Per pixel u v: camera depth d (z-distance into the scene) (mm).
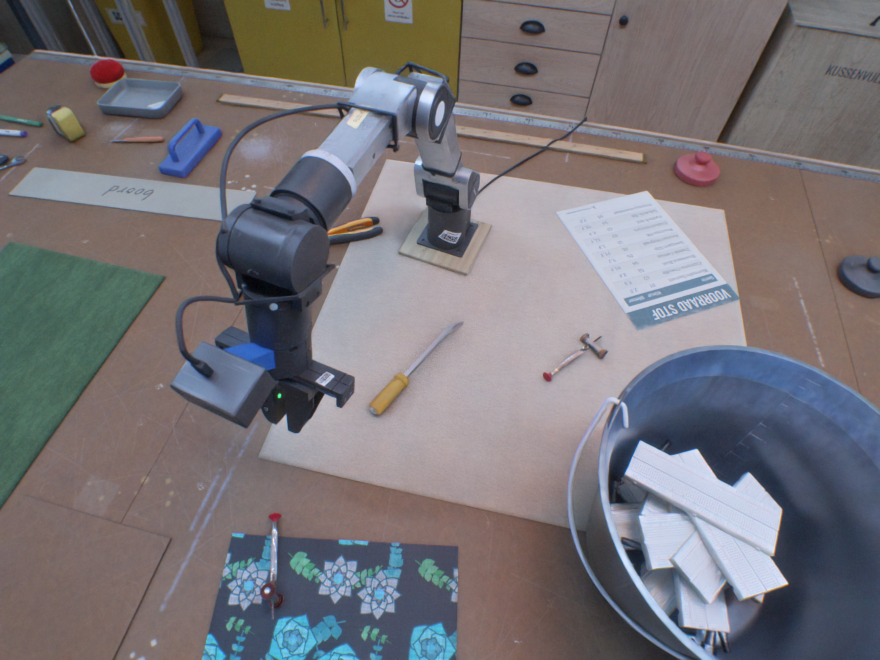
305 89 1251
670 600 575
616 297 874
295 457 709
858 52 1767
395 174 1061
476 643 582
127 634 583
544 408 754
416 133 564
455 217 862
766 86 1945
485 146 1120
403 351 811
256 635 583
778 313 858
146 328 836
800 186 1052
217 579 619
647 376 519
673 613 593
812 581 545
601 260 923
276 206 412
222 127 1161
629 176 1064
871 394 768
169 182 1046
